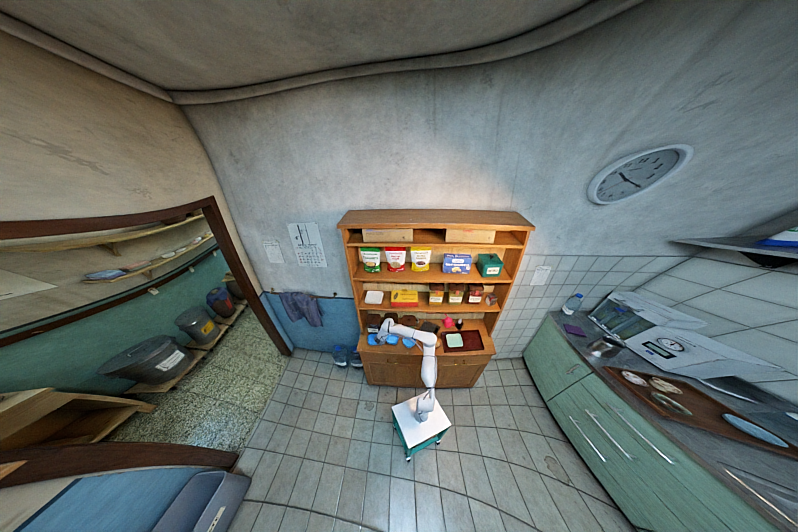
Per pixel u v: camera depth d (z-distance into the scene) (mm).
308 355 2372
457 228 1110
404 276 1354
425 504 1215
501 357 2084
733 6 752
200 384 1987
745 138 909
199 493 1241
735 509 915
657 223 1102
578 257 1277
